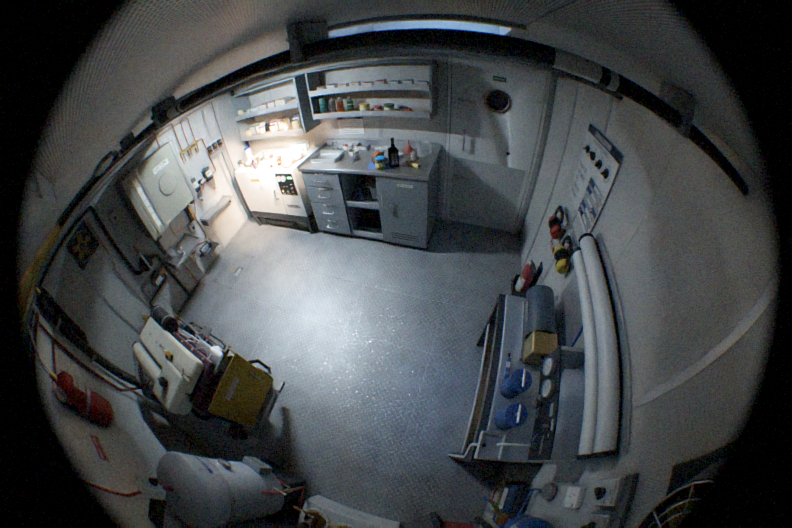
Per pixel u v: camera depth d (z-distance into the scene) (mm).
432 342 2028
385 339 2069
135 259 1573
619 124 656
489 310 2184
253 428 1522
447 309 2223
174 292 2183
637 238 603
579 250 994
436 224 2961
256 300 2372
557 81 1388
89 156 188
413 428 1576
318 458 1415
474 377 1802
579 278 923
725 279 166
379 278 2488
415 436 1534
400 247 2745
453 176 2504
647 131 464
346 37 247
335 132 2489
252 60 591
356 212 2755
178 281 2199
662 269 446
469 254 2632
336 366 1922
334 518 947
